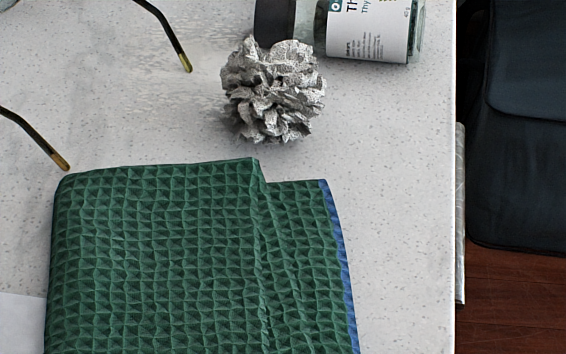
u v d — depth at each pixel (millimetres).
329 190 793
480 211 2029
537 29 2019
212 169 783
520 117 1892
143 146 830
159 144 832
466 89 2231
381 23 859
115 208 764
